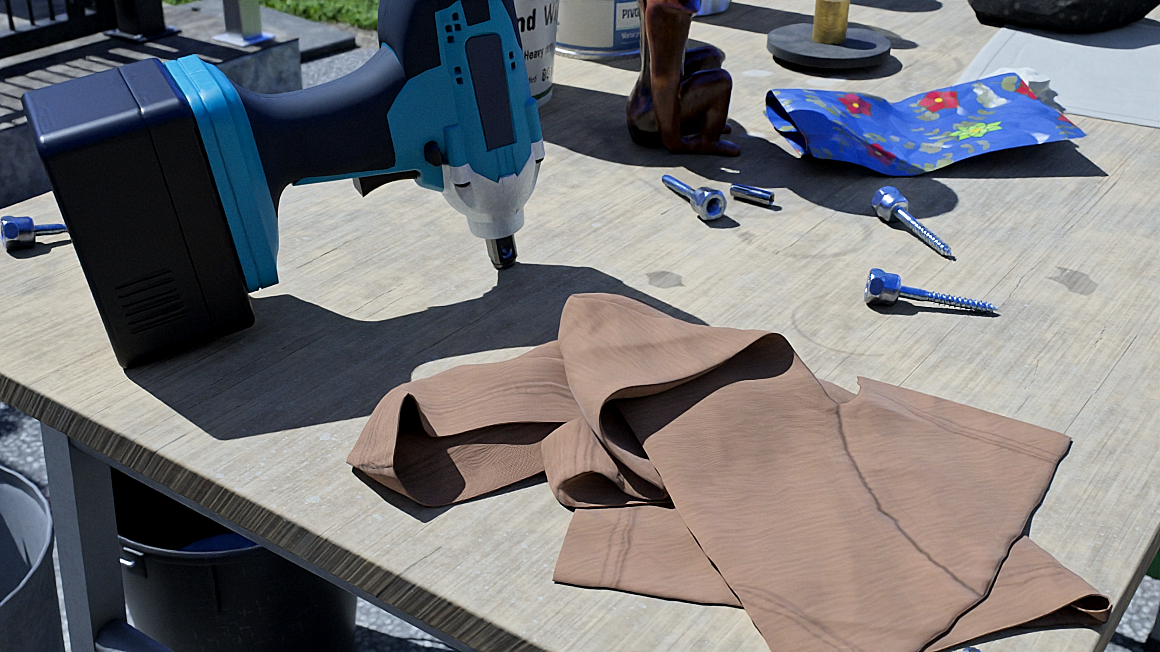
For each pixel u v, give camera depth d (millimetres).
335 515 498
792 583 458
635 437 522
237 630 1372
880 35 1012
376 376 588
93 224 548
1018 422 558
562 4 984
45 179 2734
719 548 472
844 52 972
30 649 1107
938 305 656
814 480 512
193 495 531
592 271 683
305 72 3508
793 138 850
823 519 490
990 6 1084
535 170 653
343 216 738
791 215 749
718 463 512
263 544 676
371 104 600
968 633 443
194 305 583
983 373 598
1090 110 910
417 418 537
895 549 475
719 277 679
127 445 546
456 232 722
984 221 746
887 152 818
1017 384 590
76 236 547
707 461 511
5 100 2767
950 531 485
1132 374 599
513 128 624
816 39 994
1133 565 480
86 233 548
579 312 570
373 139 607
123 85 568
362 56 3638
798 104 840
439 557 478
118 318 570
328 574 652
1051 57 1016
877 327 635
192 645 1385
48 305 641
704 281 675
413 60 596
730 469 511
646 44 808
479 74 605
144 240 560
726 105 810
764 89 942
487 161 625
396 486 498
